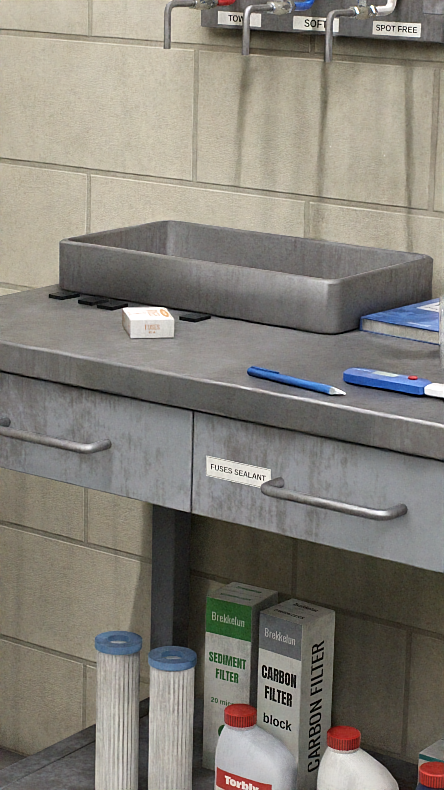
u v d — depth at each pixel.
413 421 2.112
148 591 3.184
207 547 3.097
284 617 2.723
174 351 2.400
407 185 2.771
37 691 3.369
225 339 2.473
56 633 3.319
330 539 2.218
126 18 3.003
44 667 3.349
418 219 2.770
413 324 2.500
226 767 2.520
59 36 3.085
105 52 3.038
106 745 2.667
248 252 2.859
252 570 3.053
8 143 3.185
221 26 2.866
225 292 2.586
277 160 2.890
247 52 2.642
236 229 2.868
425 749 2.663
